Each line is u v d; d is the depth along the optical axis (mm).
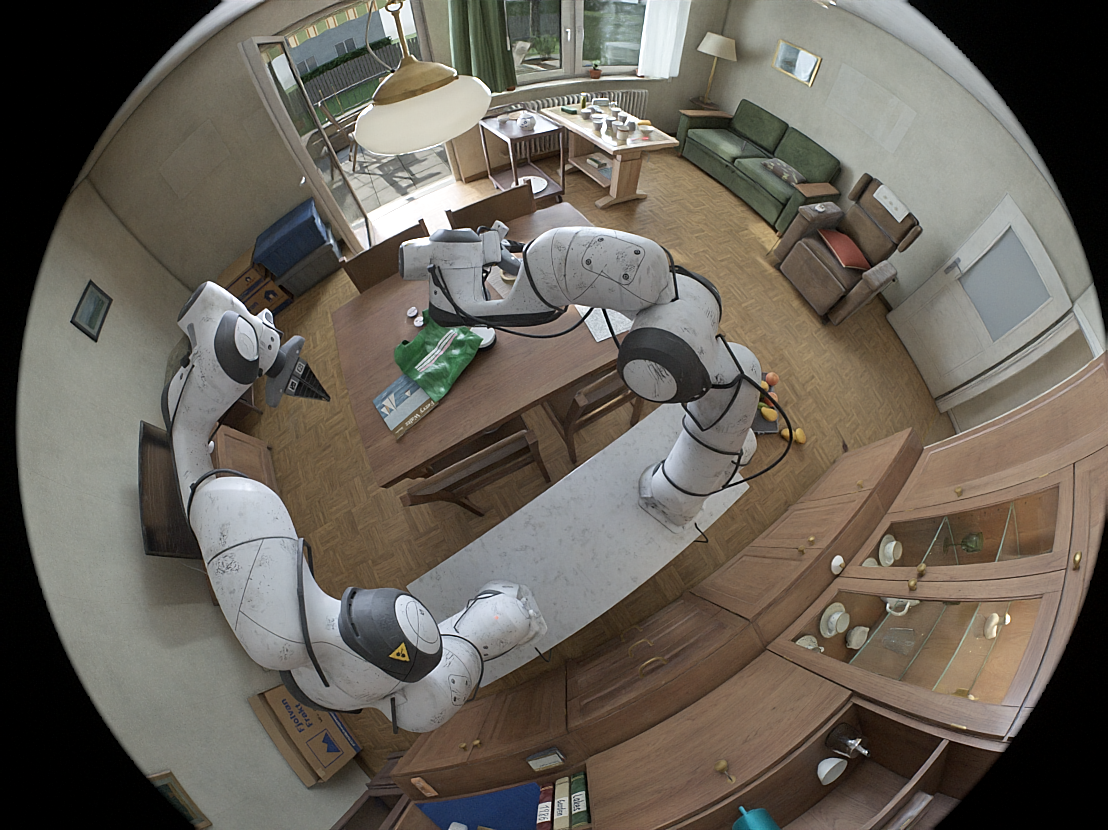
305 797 525
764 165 2005
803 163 1949
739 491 947
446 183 2535
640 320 389
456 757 756
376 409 1041
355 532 1619
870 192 1330
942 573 437
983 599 235
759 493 1682
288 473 1713
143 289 848
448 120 397
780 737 426
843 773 290
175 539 761
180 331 1325
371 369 1088
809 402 1848
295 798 466
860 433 1781
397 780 649
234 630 146
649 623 1363
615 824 374
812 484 1687
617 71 1931
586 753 739
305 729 910
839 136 1498
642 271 341
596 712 812
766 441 1772
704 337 371
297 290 2093
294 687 193
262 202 1459
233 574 159
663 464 613
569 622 840
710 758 490
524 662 802
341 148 3116
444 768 698
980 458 557
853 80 881
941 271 1294
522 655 808
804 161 1927
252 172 1184
